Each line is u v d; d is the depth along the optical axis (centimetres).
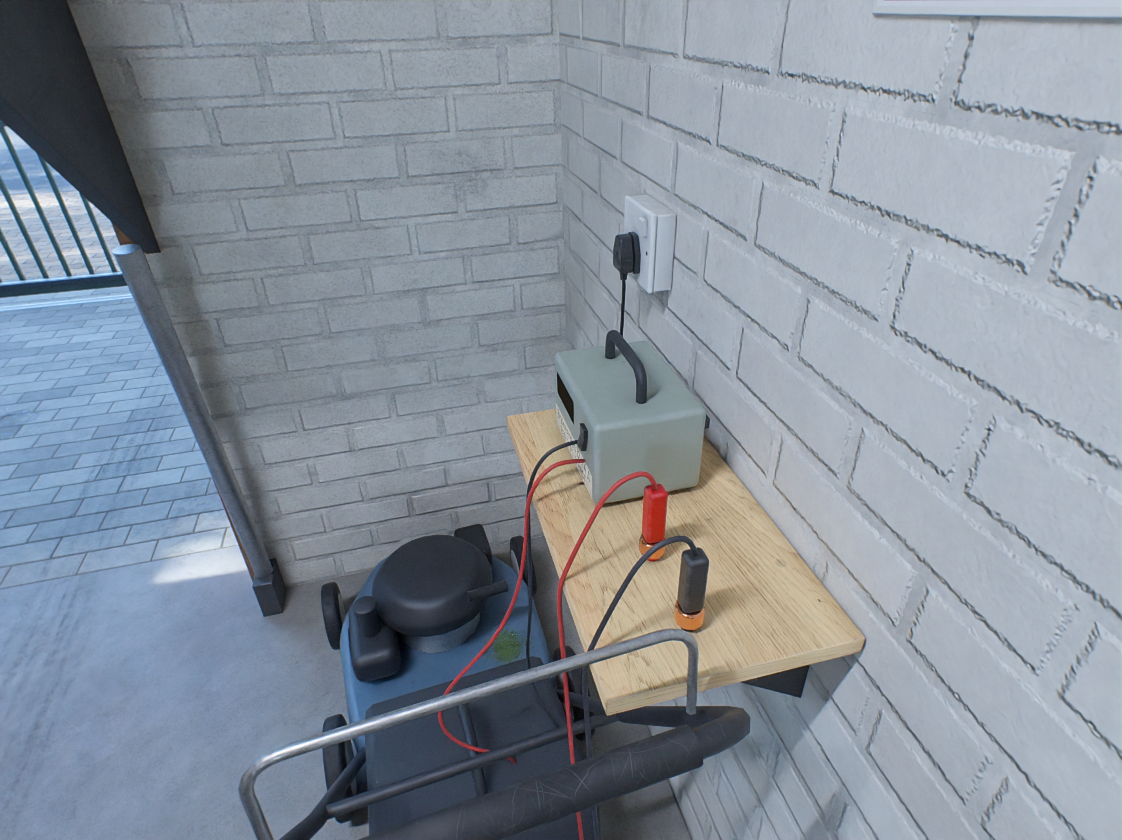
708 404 93.1
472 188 148.1
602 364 87.4
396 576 148.5
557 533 78.3
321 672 168.3
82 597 192.0
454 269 156.6
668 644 64.7
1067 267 40.2
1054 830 47.8
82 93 114.8
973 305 47.1
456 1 129.4
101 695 164.8
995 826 53.2
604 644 64.9
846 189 58.2
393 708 122.2
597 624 66.9
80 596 192.3
